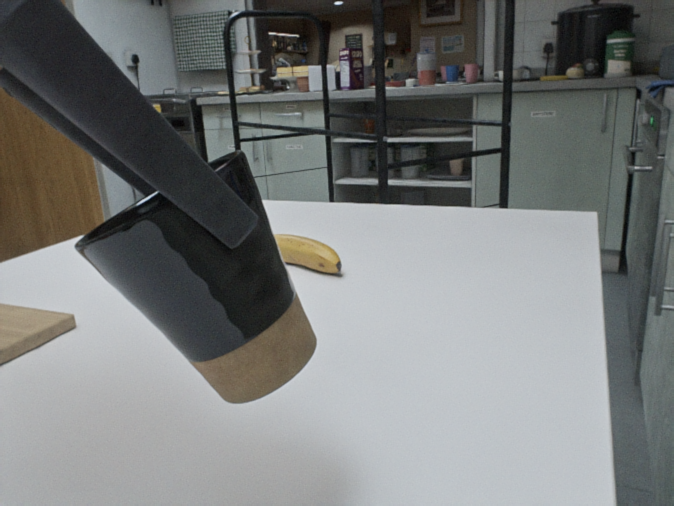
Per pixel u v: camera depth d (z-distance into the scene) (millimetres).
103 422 402
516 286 611
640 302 1507
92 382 458
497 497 310
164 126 195
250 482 333
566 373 432
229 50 2462
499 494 312
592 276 628
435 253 740
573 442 352
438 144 3343
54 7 159
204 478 338
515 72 2596
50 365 491
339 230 880
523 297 580
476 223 875
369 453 352
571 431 362
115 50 3505
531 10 2986
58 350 520
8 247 2450
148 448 370
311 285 649
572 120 2524
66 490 335
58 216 2259
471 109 3206
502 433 364
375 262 717
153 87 3825
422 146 3225
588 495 308
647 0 2765
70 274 738
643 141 1838
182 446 370
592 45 2527
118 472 348
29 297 662
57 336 548
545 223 853
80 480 343
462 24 7251
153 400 427
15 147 2247
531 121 2596
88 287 685
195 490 328
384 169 1578
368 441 364
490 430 368
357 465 342
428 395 412
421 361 462
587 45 2536
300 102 3053
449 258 716
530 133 2613
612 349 1967
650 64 2825
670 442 966
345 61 2917
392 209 1000
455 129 3036
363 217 954
